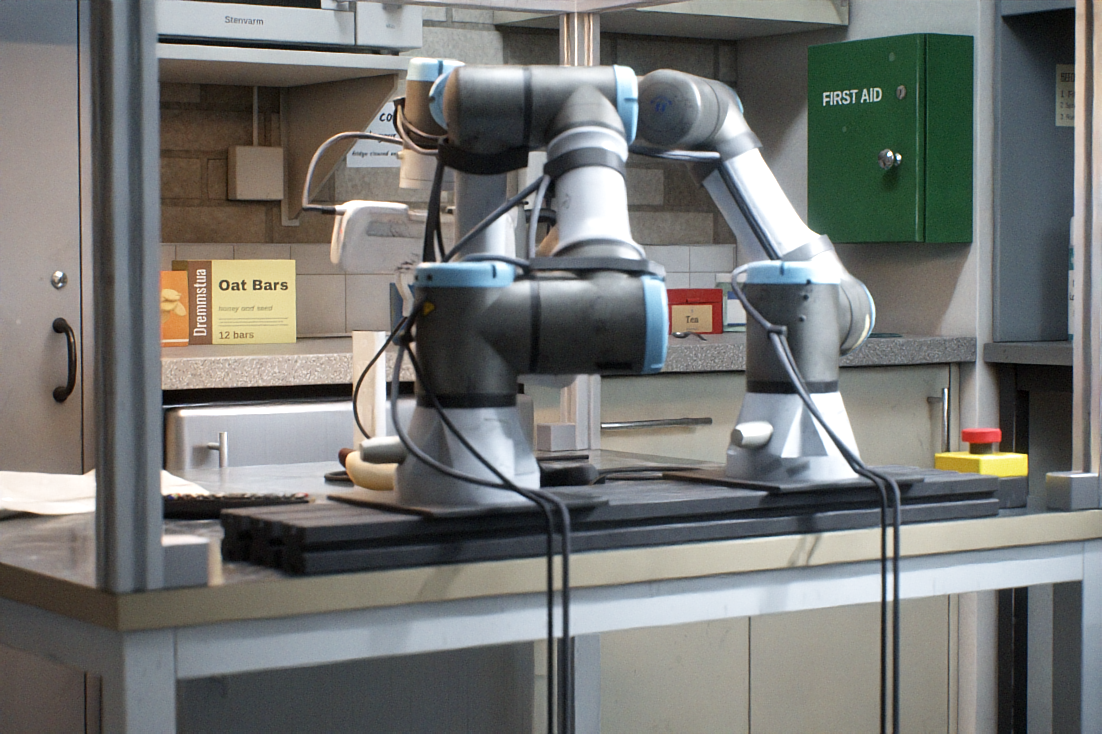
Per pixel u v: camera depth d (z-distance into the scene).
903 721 3.835
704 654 3.604
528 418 3.364
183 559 1.872
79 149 3.159
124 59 1.828
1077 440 2.471
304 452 3.167
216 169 3.765
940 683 3.877
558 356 2.088
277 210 3.828
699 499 2.171
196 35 3.315
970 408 3.861
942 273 3.907
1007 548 2.389
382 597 1.973
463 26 4.011
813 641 3.724
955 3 3.865
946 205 3.810
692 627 3.590
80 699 3.184
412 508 2.022
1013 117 3.846
